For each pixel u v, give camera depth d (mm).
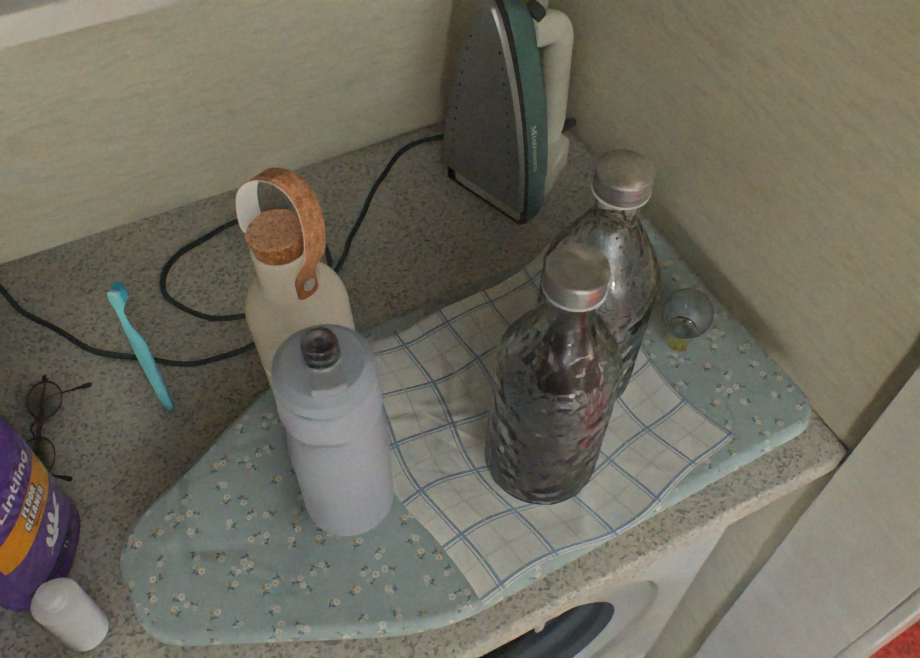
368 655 700
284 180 577
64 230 947
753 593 1077
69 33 792
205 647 701
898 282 695
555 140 1020
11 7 467
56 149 871
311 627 662
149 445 809
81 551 747
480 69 855
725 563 1143
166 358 868
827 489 860
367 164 1043
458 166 983
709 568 1191
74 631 662
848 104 675
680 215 942
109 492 780
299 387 544
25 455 655
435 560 695
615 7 910
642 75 911
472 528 712
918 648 1598
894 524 788
